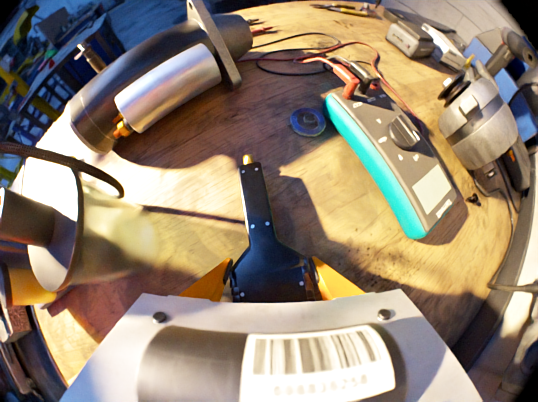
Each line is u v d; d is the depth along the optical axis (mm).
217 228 181
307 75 220
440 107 207
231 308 76
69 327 157
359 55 232
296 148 195
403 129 142
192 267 174
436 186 141
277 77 220
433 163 147
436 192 140
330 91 212
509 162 155
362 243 171
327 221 177
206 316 70
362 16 278
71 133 231
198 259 175
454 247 161
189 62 130
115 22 2305
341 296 99
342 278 119
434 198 139
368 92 167
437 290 152
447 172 182
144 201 191
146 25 1879
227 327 65
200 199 188
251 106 210
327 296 109
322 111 205
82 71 1073
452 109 134
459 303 143
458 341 126
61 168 87
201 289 114
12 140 605
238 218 182
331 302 75
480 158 123
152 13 2048
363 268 166
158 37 133
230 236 178
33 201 63
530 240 95
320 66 224
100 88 129
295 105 208
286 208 182
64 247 74
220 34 154
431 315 146
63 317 161
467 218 166
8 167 1571
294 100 210
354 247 170
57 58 538
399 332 51
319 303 76
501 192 164
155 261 176
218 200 186
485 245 154
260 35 249
